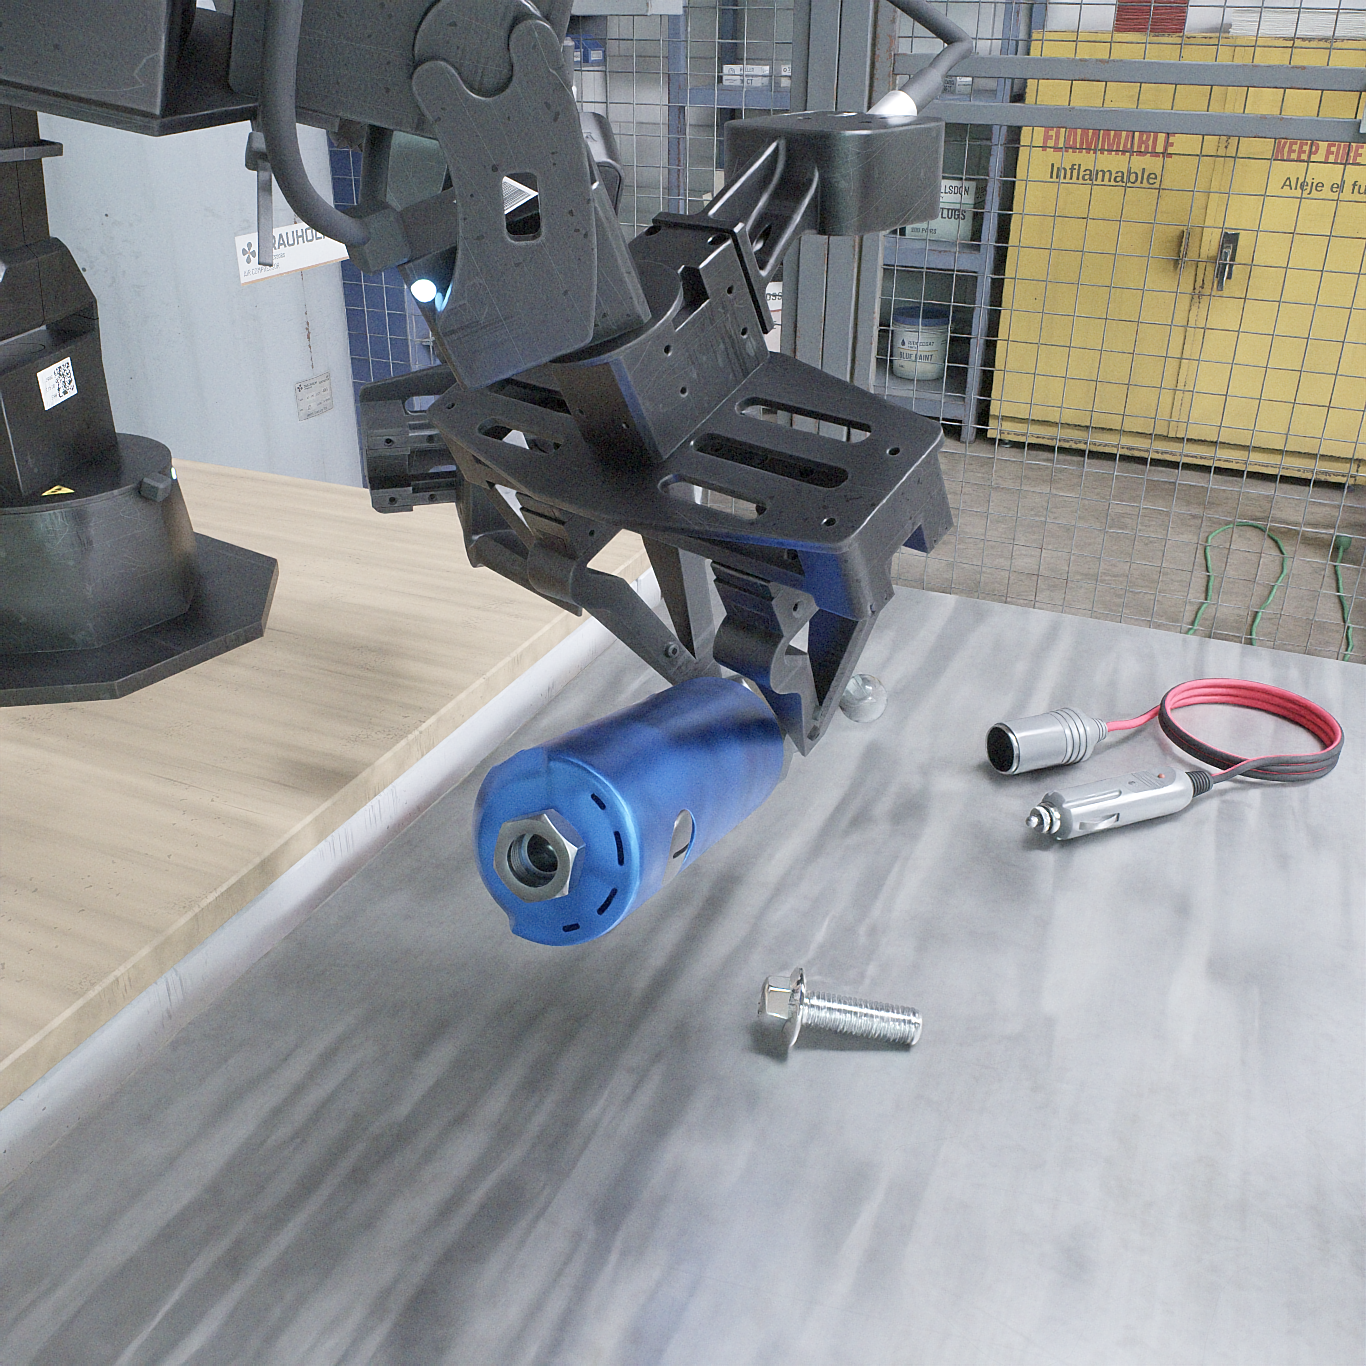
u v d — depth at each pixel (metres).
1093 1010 0.442
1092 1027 0.434
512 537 0.470
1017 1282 0.346
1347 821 0.546
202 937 0.476
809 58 2.111
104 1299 0.339
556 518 0.361
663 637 0.398
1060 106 2.005
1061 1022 0.436
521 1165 0.380
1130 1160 0.384
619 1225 0.362
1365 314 3.344
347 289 2.782
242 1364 0.323
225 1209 0.365
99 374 0.671
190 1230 0.358
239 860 0.497
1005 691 0.648
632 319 0.294
